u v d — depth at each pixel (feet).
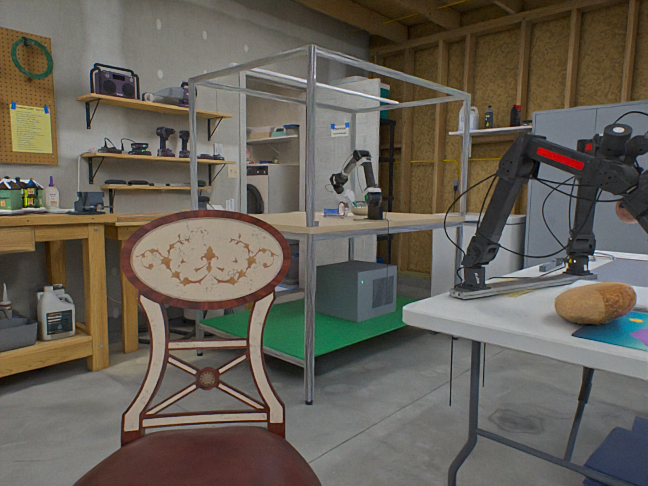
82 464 6.122
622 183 3.495
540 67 14.376
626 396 8.325
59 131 10.485
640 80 12.763
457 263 11.041
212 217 3.960
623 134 4.051
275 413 3.720
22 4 9.839
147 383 3.665
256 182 18.775
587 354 3.269
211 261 3.915
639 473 4.939
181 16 12.347
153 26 11.831
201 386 3.739
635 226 11.355
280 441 3.460
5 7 9.639
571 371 9.412
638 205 3.447
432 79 16.767
